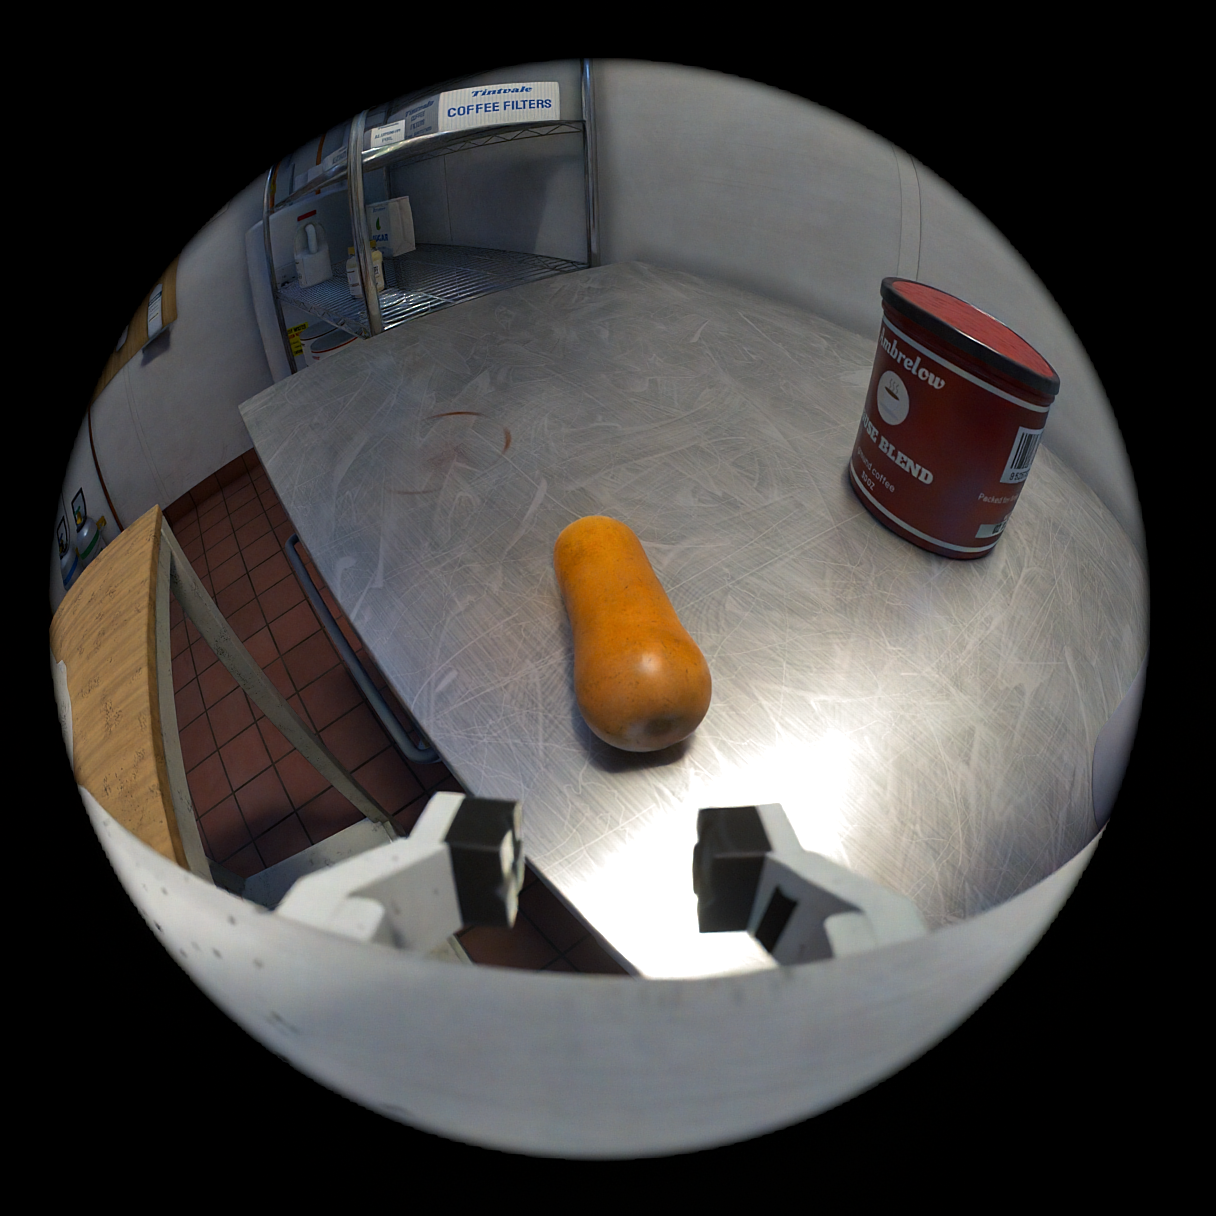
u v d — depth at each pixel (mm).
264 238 1029
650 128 591
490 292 787
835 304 615
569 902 204
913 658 276
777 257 633
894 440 307
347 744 1226
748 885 74
